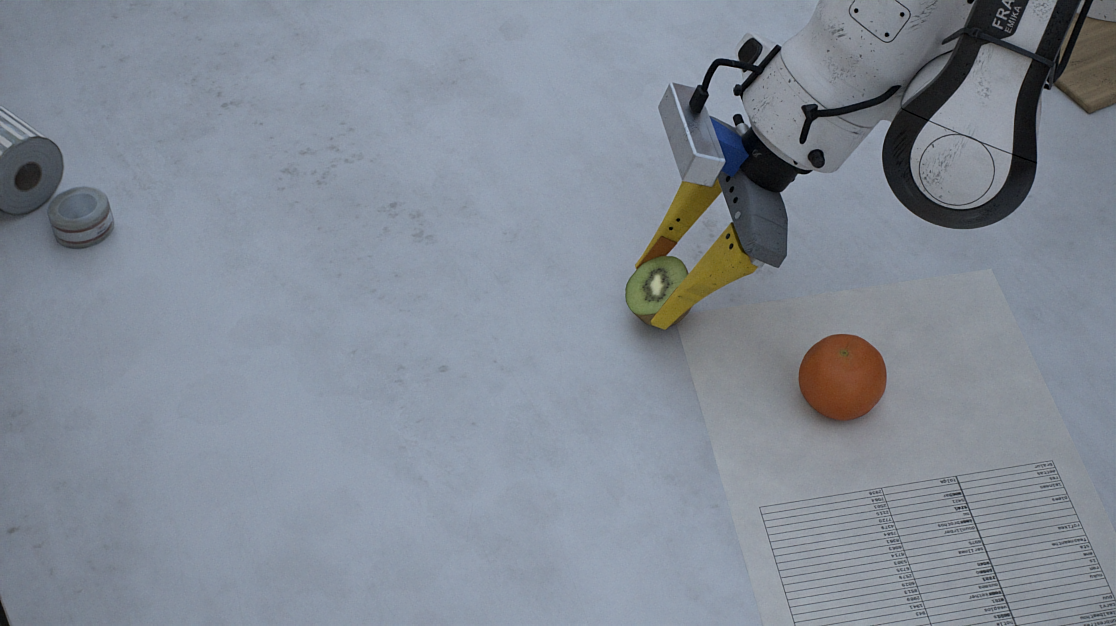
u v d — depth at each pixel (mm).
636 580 1279
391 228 1557
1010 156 1202
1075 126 1609
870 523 1304
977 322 1442
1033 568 1268
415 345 1456
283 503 1346
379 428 1394
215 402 1422
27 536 1335
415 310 1484
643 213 1554
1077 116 1619
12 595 1297
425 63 1722
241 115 1680
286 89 1704
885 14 1265
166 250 1552
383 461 1370
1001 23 1181
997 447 1349
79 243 1554
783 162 1349
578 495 1337
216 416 1411
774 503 1322
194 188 1608
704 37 1729
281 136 1654
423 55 1731
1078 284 1467
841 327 1446
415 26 1765
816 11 1307
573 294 1488
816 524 1306
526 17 1766
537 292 1492
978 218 1229
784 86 1313
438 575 1291
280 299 1501
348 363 1445
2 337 1486
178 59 1747
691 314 1464
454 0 1793
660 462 1356
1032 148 1206
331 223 1566
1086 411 1370
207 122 1675
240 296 1506
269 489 1356
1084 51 1671
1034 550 1279
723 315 1462
